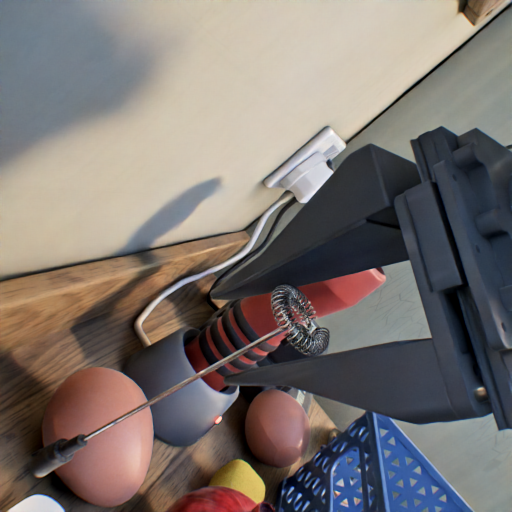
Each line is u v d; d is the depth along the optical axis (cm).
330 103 43.2
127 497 28.3
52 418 28.2
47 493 28.3
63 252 29.9
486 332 12.2
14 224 22.7
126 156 24.6
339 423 68.3
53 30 14.3
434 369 12.8
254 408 47.0
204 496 29.7
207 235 55.9
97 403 28.3
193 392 37.7
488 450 65.0
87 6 14.4
